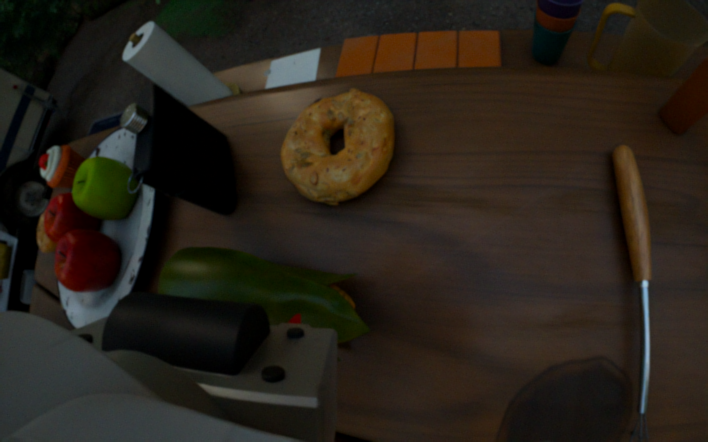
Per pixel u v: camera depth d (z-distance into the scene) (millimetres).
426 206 205
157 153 179
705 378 115
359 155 198
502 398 160
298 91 269
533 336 164
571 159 179
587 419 139
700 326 125
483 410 162
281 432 59
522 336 166
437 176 208
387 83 240
